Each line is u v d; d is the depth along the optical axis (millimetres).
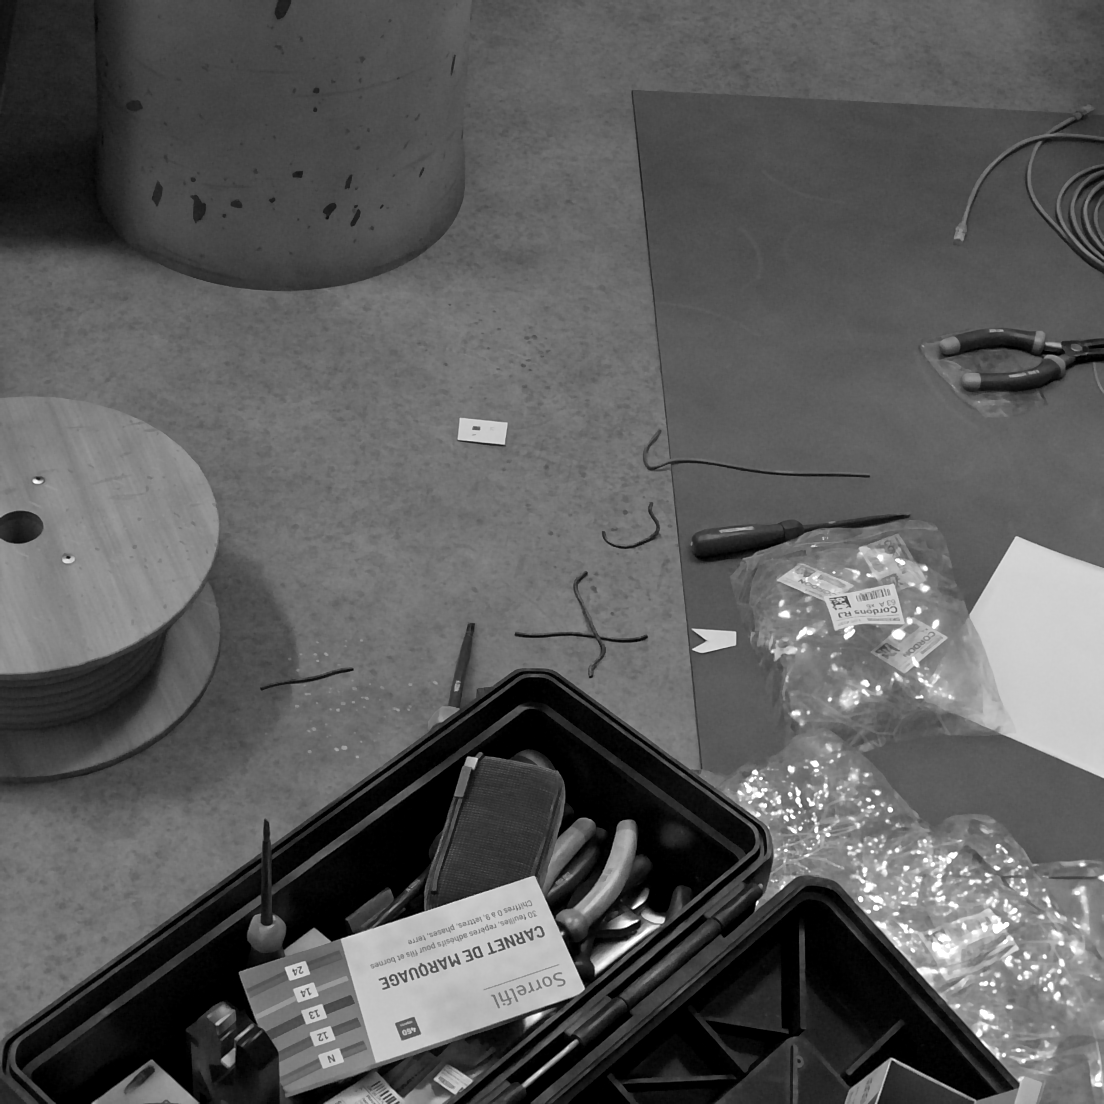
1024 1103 1552
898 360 2361
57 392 2246
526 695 1809
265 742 1981
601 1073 1585
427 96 2307
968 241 2498
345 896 1763
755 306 2400
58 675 1922
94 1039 1611
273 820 1928
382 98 2264
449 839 1723
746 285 2421
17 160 2479
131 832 1908
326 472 2200
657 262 2435
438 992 1645
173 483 2002
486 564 2137
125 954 1607
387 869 1789
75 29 2645
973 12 2802
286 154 2269
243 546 2130
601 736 1786
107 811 1921
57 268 2367
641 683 2056
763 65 2692
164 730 1972
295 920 1728
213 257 2350
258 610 2080
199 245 2347
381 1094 1624
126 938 1840
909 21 2777
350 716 2007
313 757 1975
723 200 2513
